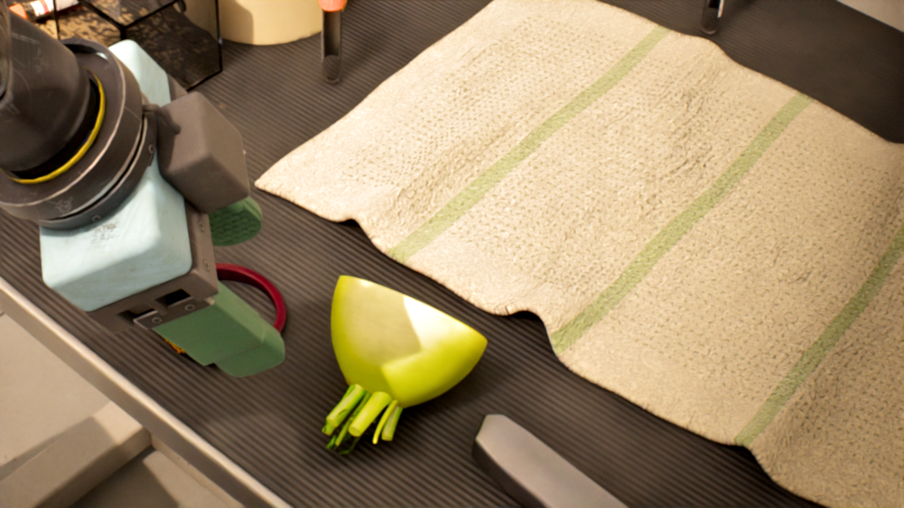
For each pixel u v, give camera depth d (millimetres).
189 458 773
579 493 700
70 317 828
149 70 580
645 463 734
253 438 758
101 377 805
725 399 758
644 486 723
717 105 951
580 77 979
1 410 1557
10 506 1388
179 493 1468
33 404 1563
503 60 996
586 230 864
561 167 910
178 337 589
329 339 811
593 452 742
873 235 849
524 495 709
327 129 942
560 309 793
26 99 496
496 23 1026
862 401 751
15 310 850
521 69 986
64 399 1569
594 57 996
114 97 530
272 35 1018
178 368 797
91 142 522
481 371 789
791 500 709
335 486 732
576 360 784
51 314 830
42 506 1397
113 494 1468
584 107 952
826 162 904
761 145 920
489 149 920
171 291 551
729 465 729
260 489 735
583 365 782
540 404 769
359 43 1021
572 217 872
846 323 797
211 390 784
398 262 856
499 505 718
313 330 816
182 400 779
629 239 857
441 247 856
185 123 553
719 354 785
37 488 1405
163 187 546
